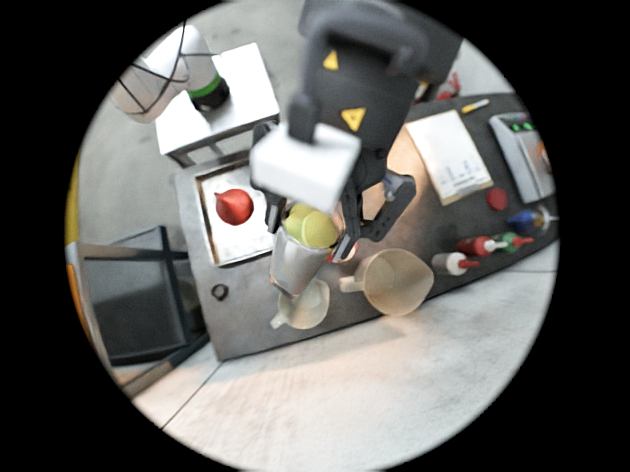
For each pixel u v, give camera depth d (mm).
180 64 487
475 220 682
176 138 689
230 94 707
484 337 353
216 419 347
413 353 396
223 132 699
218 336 645
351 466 192
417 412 247
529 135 601
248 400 395
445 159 705
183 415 373
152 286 835
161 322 818
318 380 408
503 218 682
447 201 688
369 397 312
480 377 261
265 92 706
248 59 726
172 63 472
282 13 1768
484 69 993
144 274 836
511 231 676
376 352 450
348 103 116
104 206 1549
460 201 690
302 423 294
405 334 489
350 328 645
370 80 107
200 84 593
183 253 989
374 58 105
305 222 214
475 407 210
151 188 1561
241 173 706
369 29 55
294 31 1732
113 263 843
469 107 718
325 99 120
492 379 243
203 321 1305
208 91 631
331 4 85
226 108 700
